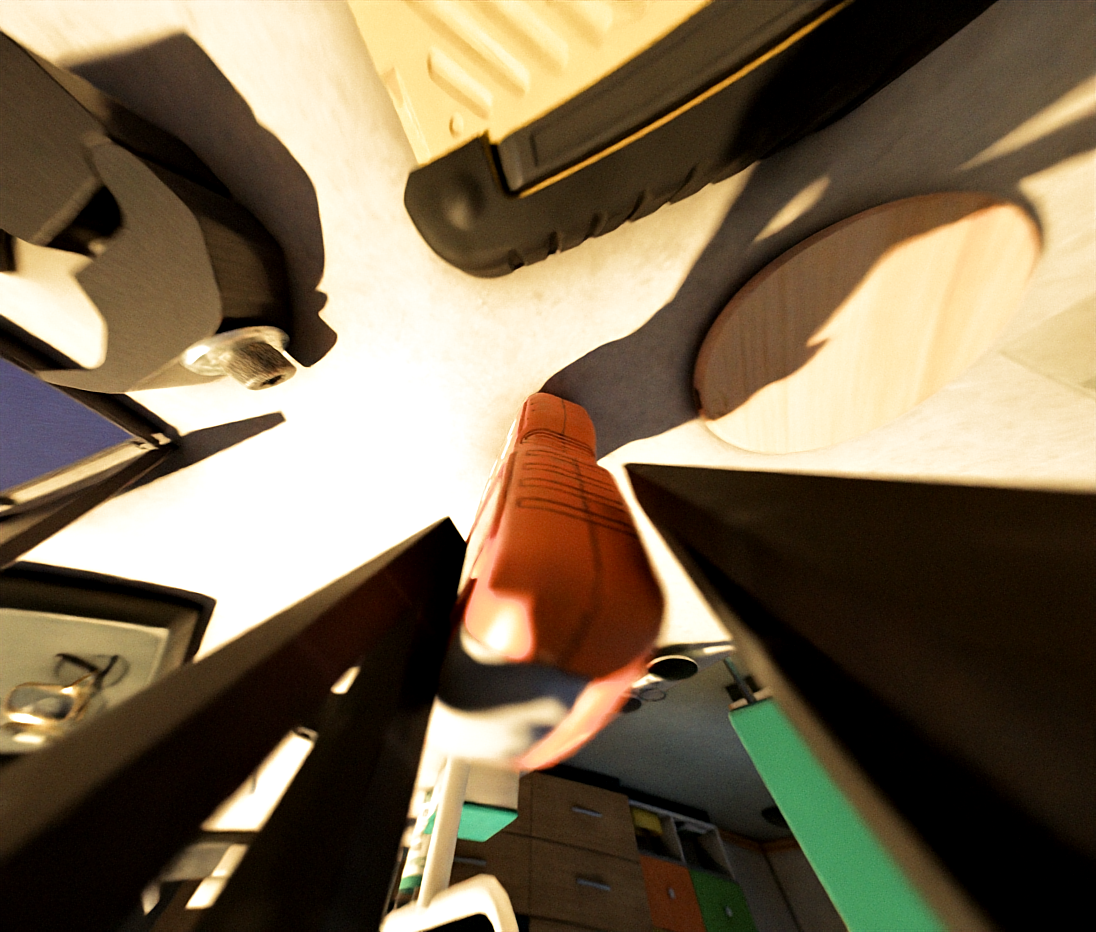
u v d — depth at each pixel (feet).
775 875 9.586
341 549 0.692
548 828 6.820
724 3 0.246
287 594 0.780
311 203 0.379
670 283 0.409
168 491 0.613
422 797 1.579
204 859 1.793
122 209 0.316
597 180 0.284
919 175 0.363
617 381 0.478
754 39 0.252
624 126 0.270
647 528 0.638
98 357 0.484
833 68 0.259
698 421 0.510
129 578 0.747
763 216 0.375
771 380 0.441
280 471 0.583
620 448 0.540
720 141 0.273
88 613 0.709
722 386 0.446
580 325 0.437
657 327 0.436
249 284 0.369
